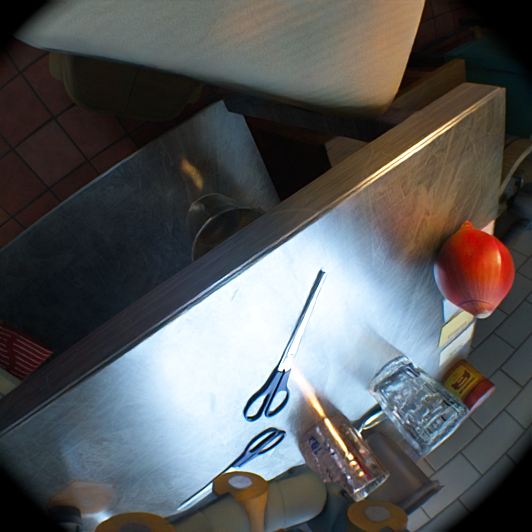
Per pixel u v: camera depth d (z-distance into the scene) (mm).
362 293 262
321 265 220
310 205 209
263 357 246
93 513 268
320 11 158
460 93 236
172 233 902
